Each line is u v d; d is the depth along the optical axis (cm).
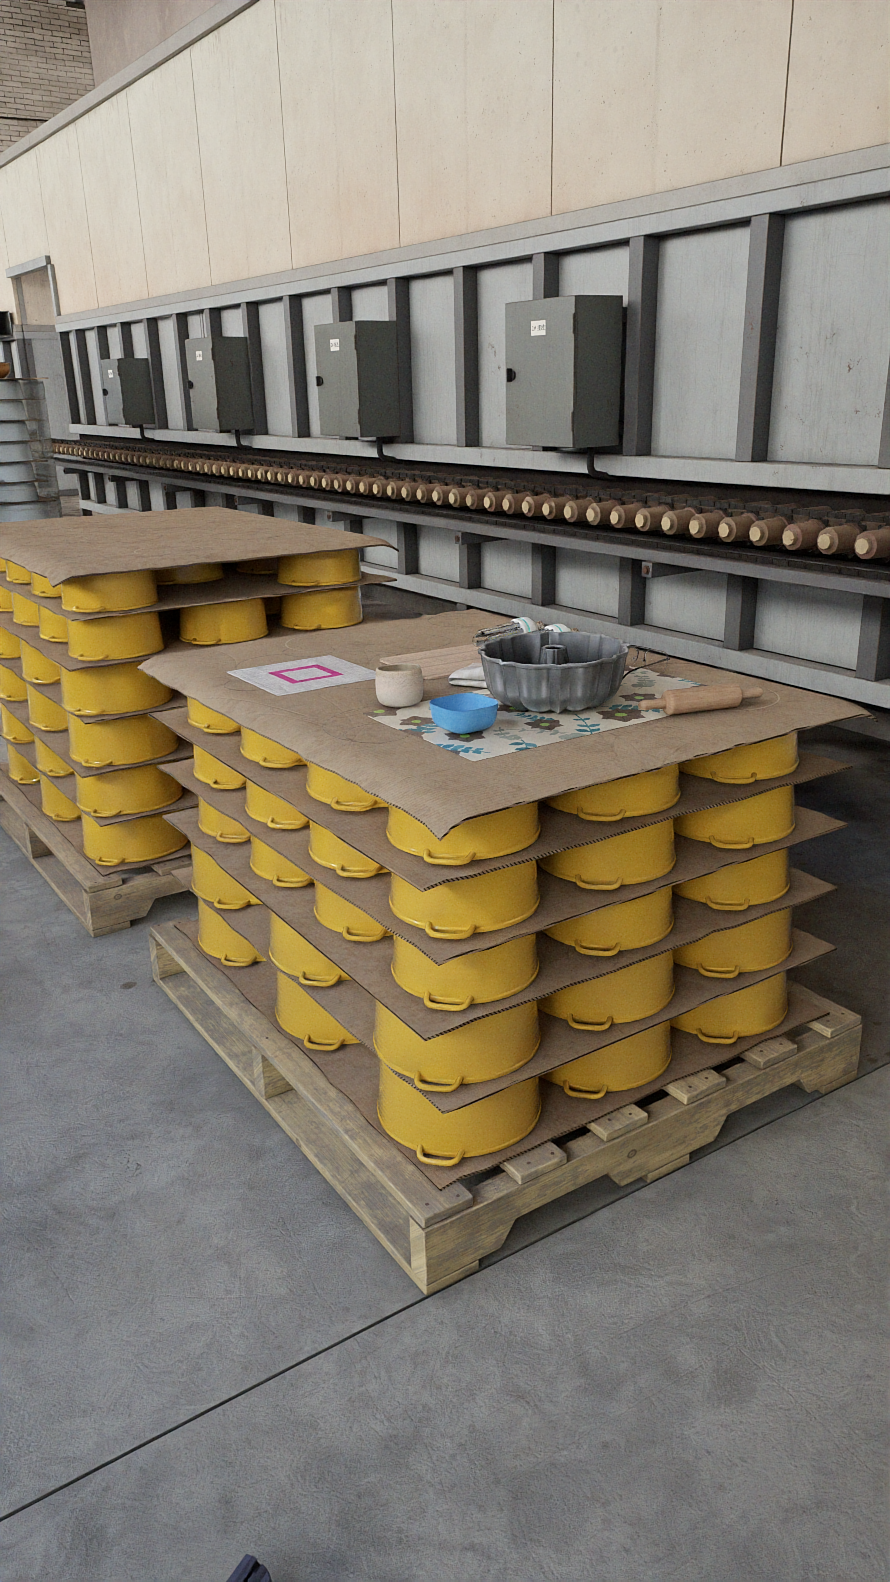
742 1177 197.2
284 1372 161.3
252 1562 127.5
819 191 276.4
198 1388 158.6
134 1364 162.8
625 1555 135.2
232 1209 192.4
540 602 400.2
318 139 465.6
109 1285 177.1
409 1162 181.0
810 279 290.7
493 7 363.5
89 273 724.1
